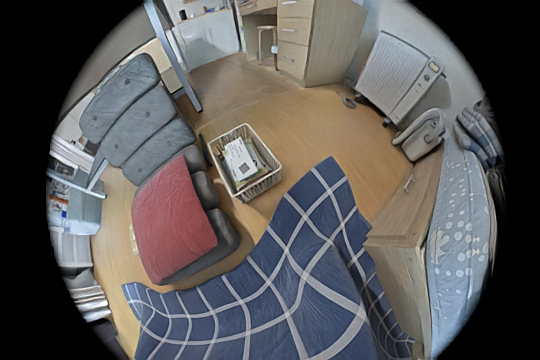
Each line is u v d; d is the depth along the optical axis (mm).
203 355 113
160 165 433
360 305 132
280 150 519
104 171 548
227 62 1043
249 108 623
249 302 301
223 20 608
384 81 404
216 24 627
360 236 354
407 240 183
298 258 309
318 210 405
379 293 288
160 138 363
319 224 385
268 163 493
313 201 415
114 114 160
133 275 307
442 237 100
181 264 257
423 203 215
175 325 218
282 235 381
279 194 457
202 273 359
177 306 272
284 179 476
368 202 443
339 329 108
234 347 149
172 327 204
